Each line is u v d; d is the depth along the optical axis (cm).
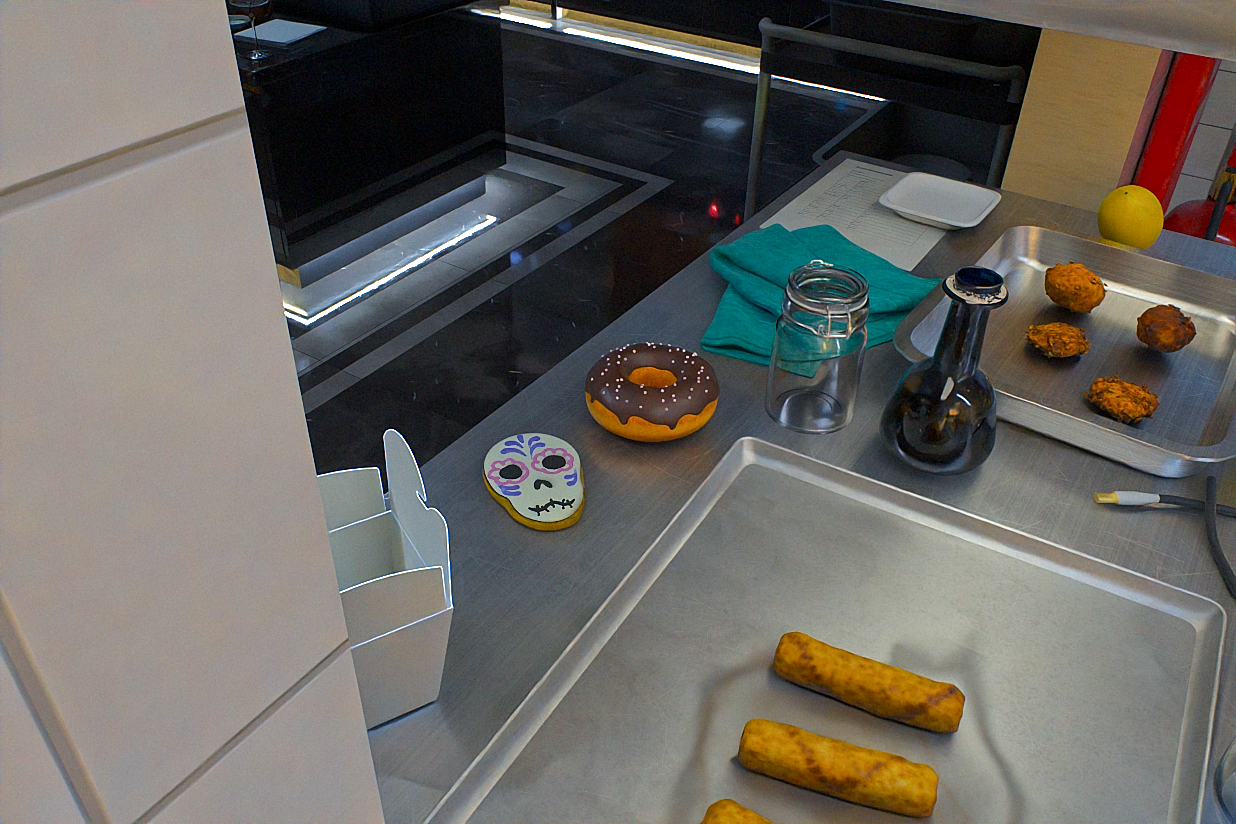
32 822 14.0
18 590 12.6
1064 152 112.3
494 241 319.6
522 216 334.8
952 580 65.2
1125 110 106.9
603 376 76.5
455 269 303.9
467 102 317.2
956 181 113.7
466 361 263.4
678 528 67.8
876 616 62.5
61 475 12.5
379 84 283.5
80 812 14.7
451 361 263.2
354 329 274.9
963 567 66.1
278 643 17.2
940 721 54.5
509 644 60.5
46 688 13.4
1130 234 100.2
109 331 12.4
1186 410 81.6
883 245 104.7
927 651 60.3
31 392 11.8
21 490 12.1
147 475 13.6
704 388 76.1
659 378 79.7
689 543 67.4
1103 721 56.5
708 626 61.5
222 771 17.1
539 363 263.4
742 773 53.3
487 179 358.7
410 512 54.6
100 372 12.5
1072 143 111.4
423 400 248.8
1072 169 112.7
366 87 279.8
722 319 89.5
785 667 57.1
